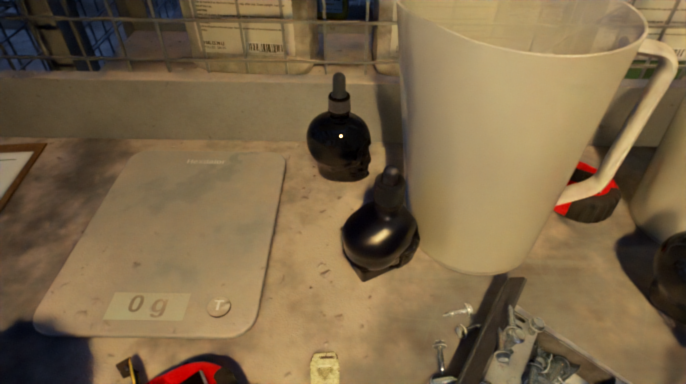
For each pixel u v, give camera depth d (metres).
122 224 0.405
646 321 0.356
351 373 0.323
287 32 0.635
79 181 0.474
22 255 0.400
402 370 0.325
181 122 0.513
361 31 0.801
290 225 0.430
